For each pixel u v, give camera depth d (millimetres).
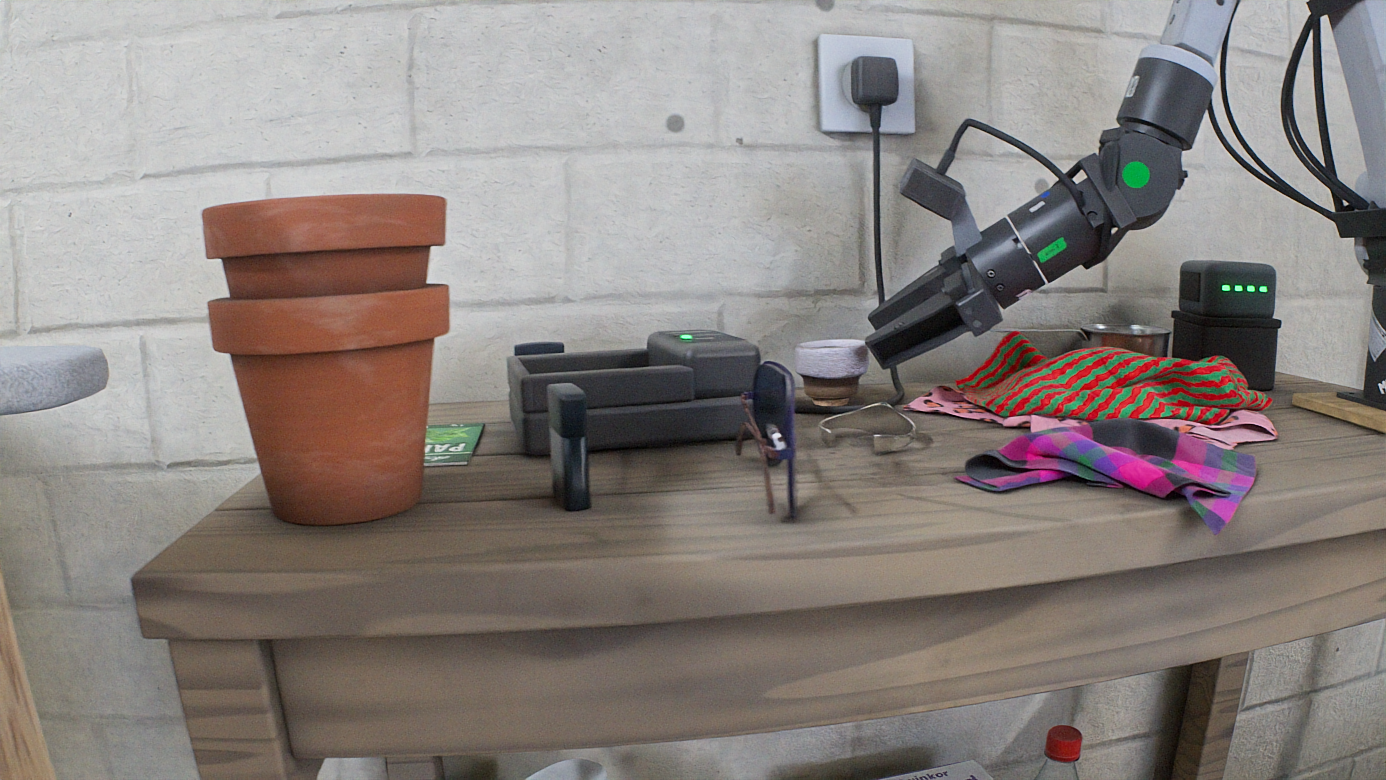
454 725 372
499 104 687
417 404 409
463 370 720
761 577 360
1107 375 570
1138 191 534
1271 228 810
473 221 701
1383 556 441
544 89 690
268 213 344
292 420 373
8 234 639
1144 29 754
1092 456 429
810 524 389
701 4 696
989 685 409
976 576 375
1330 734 954
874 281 758
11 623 317
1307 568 431
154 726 731
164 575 325
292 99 661
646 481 466
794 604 364
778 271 744
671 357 562
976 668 406
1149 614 417
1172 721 899
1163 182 527
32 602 694
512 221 705
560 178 705
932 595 374
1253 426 535
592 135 703
